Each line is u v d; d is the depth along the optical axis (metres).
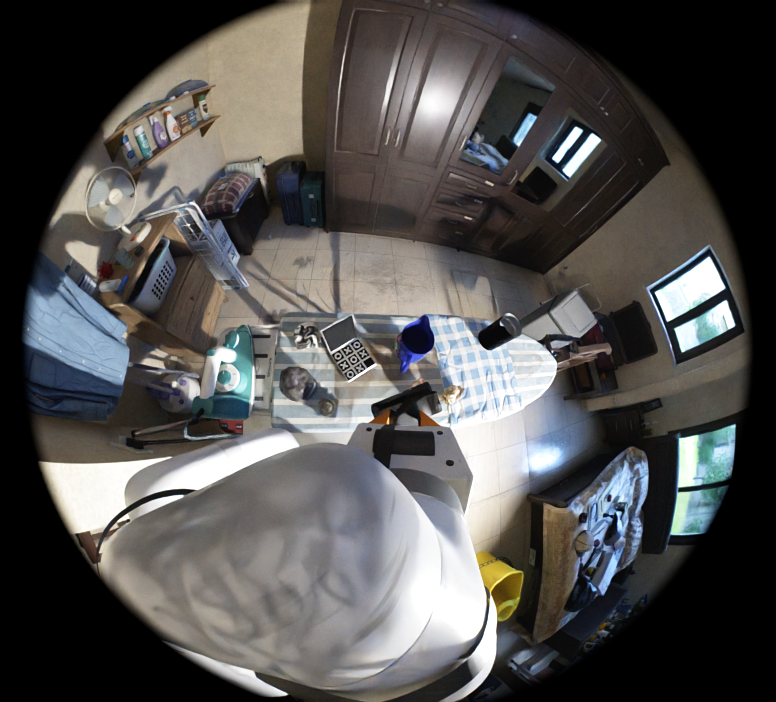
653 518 0.763
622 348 1.460
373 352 0.607
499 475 1.423
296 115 1.064
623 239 1.290
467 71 0.525
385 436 0.152
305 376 0.484
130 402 0.688
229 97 0.666
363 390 0.562
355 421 0.528
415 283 1.901
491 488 1.372
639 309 1.248
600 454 1.686
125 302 0.455
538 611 0.672
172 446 0.519
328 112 0.818
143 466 0.270
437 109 0.826
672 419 1.026
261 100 0.822
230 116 0.850
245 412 0.442
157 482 0.100
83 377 0.258
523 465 1.494
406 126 0.965
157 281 0.729
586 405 1.834
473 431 1.514
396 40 0.358
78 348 0.233
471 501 1.308
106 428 0.405
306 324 0.556
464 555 0.053
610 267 1.547
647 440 1.265
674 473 0.744
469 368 0.660
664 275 0.894
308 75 0.721
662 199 0.620
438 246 2.191
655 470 1.031
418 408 0.283
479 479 1.383
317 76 0.749
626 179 0.851
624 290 1.416
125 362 0.491
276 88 0.759
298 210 1.669
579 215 1.513
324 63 0.641
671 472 0.794
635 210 1.015
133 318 0.575
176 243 0.792
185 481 0.127
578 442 1.716
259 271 1.594
